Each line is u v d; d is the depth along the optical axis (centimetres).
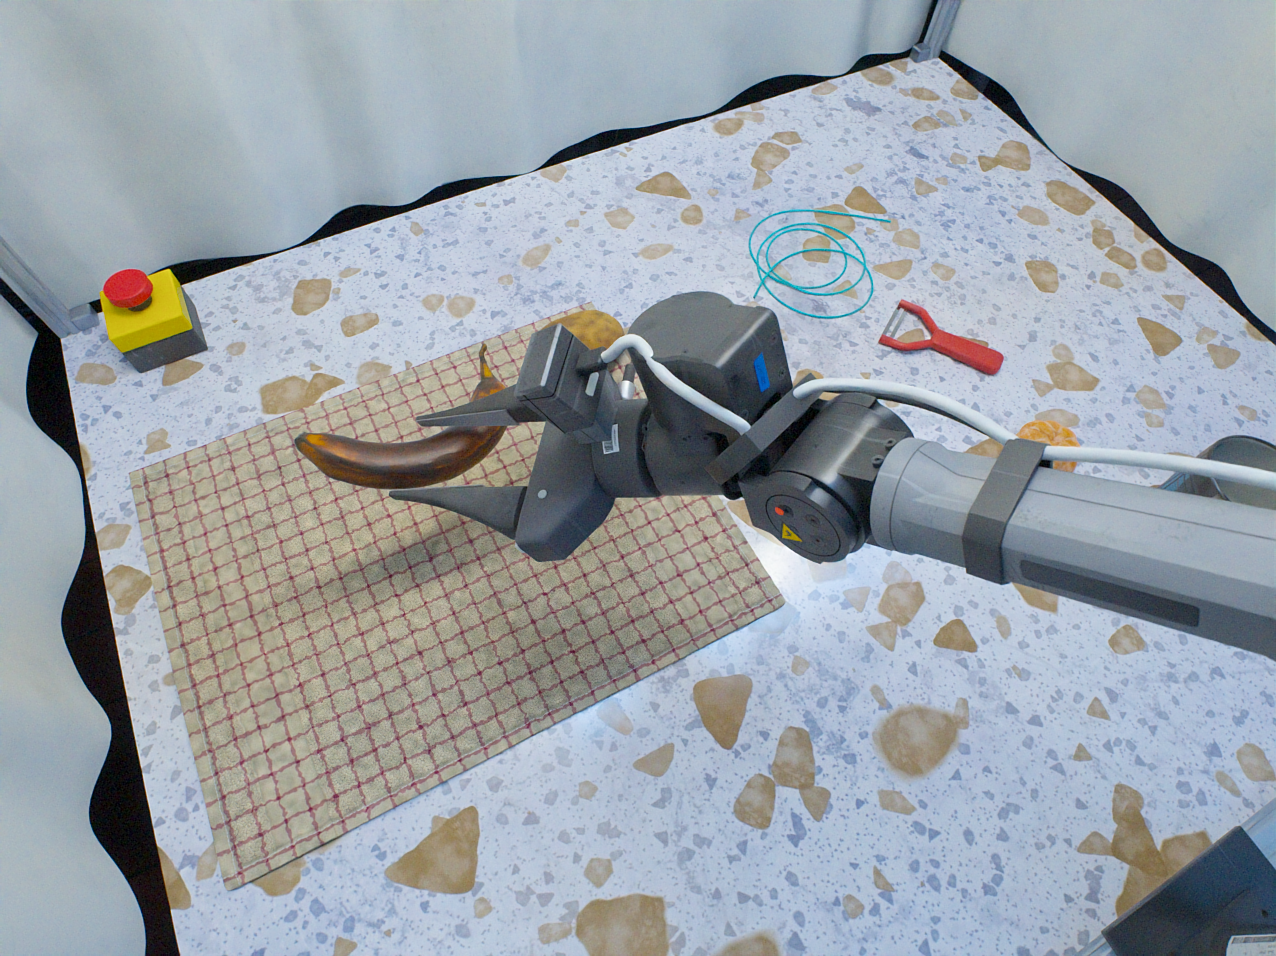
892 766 56.0
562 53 79.9
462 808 53.8
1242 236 80.1
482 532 64.2
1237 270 81.7
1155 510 27.1
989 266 82.4
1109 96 83.7
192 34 60.6
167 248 77.4
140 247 75.7
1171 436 71.8
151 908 118.6
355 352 73.9
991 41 97.2
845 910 51.2
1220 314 80.0
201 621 59.6
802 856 52.9
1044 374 75.1
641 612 61.1
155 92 63.2
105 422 69.0
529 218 83.9
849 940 50.3
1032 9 90.9
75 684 55.7
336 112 74.1
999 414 72.4
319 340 74.5
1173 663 60.6
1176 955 46.7
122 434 68.5
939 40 99.9
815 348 75.8
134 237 74.6
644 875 52.0
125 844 122.9
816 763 56.0
